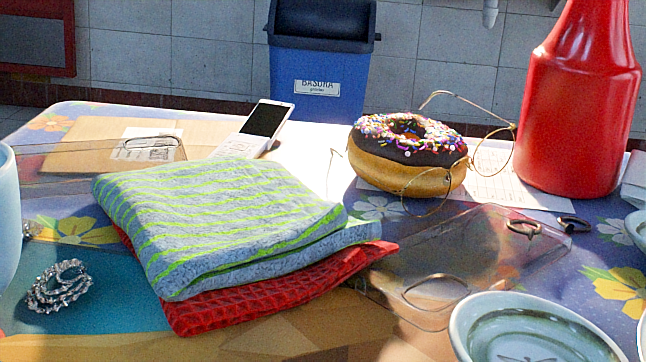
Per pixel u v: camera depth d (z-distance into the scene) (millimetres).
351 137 586
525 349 385
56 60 2619
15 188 377
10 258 377
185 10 2629
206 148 626
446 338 401
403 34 2637
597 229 554
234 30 2647
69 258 443
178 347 374
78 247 456
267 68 2688
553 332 399
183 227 432
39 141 616
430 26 2625
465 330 377
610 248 526
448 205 570
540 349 387
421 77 2685
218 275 396
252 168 537
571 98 572
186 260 389
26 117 2648
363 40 2577
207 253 395
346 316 412
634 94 583
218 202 480
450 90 2697
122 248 466
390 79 2690
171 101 2737
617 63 570
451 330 361
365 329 402
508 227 511
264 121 667
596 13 570
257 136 632
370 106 2725
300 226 422
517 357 376
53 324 382
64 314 391
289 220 462
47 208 507
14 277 419
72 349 365
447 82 2688
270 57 2344
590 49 569
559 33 588
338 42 2304
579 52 572
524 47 2641
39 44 2603
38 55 2615
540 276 480
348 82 2357
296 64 2334
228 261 393
